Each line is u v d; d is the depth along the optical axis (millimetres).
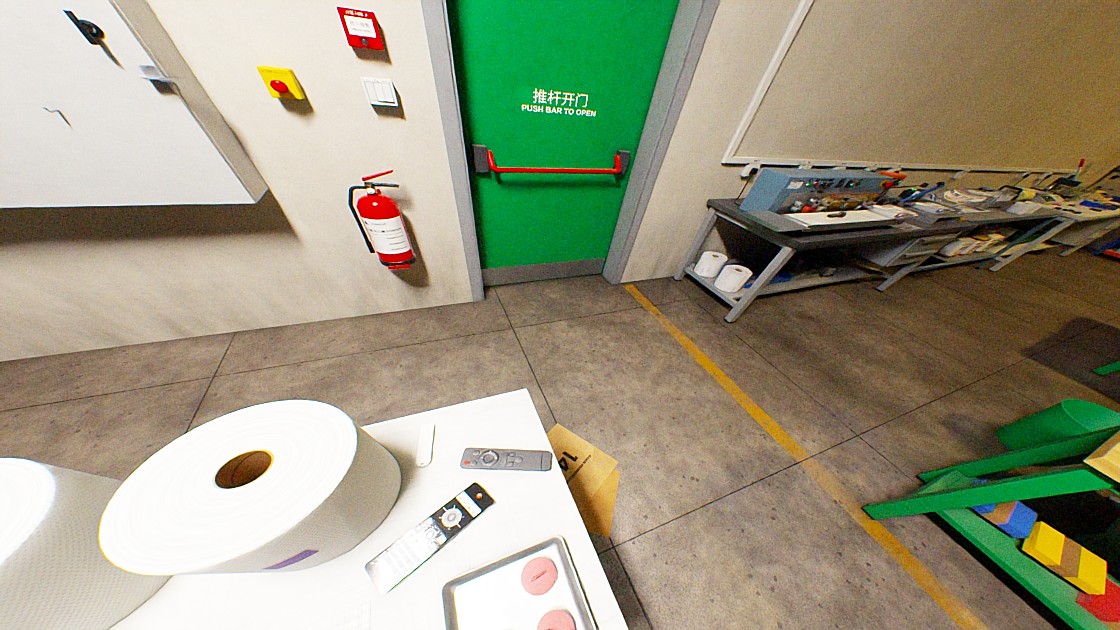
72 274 1202
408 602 407
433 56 1060
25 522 287
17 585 278
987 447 1562
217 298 1463
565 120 1502
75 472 351
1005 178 3262
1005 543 1061
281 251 1395
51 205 909
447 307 1967
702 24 1252
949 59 1812
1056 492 805
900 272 2621
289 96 988
